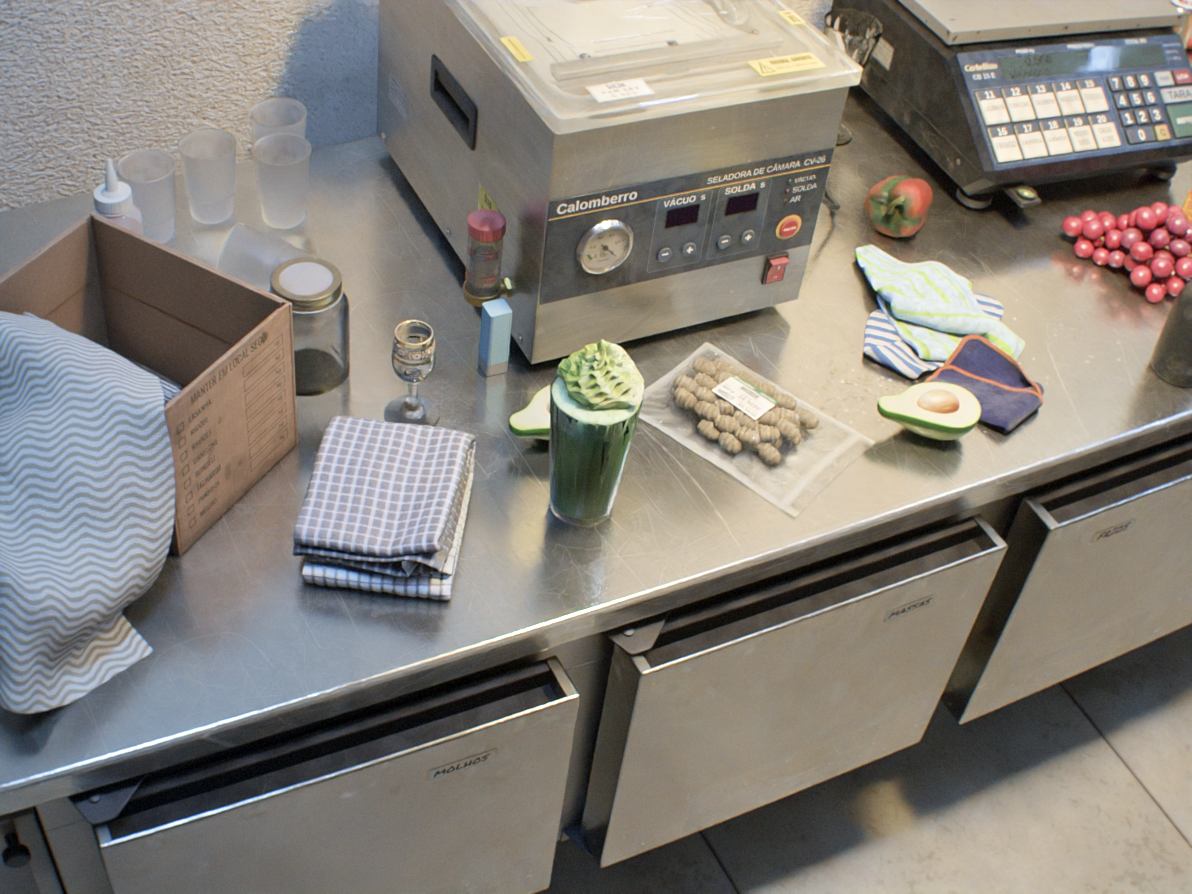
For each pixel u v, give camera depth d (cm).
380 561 133.9
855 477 155.0
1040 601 171.7
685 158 149.7
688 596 143.9
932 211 193.4
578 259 151.7
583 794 166.4
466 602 137.6
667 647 146.5
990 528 159.6
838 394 164.4
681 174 151.0
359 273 171.5
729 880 197.0
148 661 128.5
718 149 150.9
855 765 178.8
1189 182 207.4
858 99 213.0
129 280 147.9
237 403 136.2
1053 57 192.3
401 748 134.6
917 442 160.0
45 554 122.2
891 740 178.7
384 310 167.1
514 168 150.9
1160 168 205.6
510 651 136.4
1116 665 231.0
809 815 205.7
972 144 187.2
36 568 120.0
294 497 144.9
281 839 131.9
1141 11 198.7
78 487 124.0
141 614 132.3
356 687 129.6
